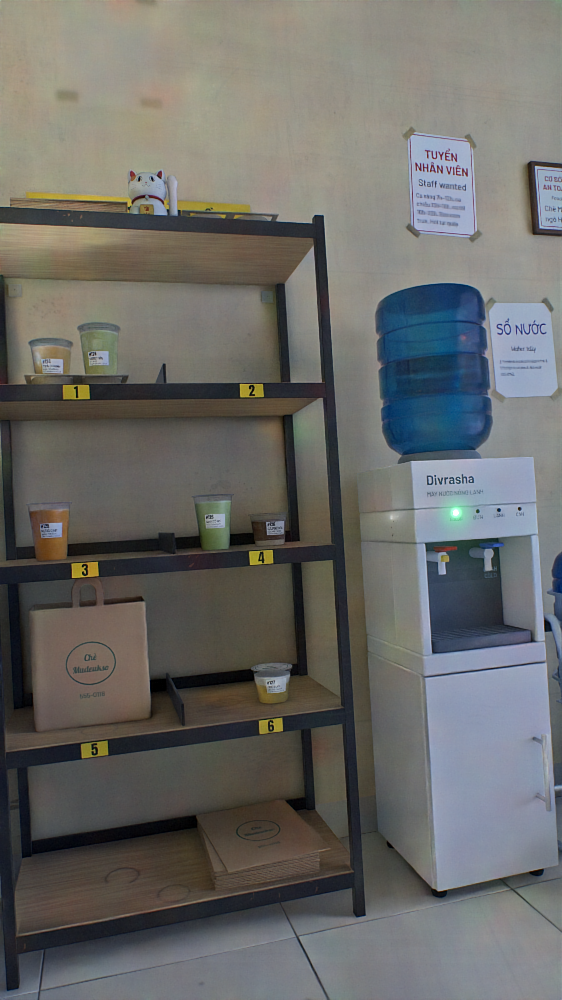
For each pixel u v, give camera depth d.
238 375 1.821
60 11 1.741
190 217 1.436
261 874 1.447
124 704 1.467
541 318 2.064
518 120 2.075
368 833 1.862
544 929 1.387
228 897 1.399
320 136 1.908
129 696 1.470
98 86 1.758
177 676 1.749
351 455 1.893
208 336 1.805
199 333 1.799
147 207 1.508
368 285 1.927
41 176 1.713
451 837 1.501
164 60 1.804
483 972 1.268
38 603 1.672
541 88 2.101
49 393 1.350
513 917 1.435
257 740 1.795
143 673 1.479
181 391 1.417
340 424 1.889
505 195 2.052
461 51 2.034
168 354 1.776
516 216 2.059
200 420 1.791
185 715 1.488
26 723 1.493
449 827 1.501
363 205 1.933
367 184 1.938
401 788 1.644
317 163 1.903
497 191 2.045
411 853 1.606
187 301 1.795
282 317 1.831
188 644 1.760
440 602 1.660
